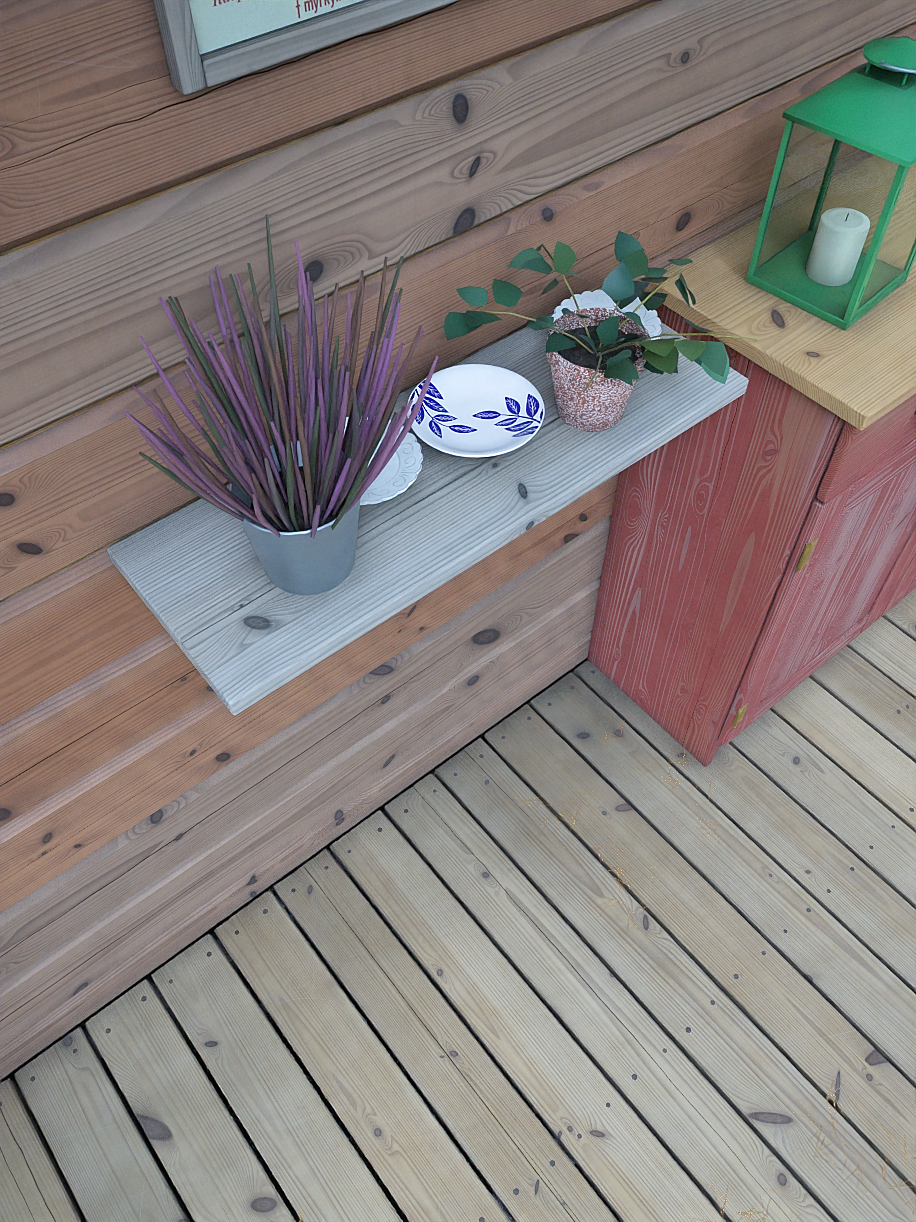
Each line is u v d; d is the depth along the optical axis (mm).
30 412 855
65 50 695
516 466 1074
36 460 889
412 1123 1515
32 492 907
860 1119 1515
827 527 1367
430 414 1102
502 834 1802
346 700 1512
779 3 1153
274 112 827
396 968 1657
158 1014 1614
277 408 856
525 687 1926
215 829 1499
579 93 1038
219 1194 1458
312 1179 1470
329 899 1730
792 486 1323
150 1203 1451
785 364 1207
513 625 1722
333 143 889
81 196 766
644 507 1610
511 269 1141
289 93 825
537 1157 1486
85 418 906
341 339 1037
